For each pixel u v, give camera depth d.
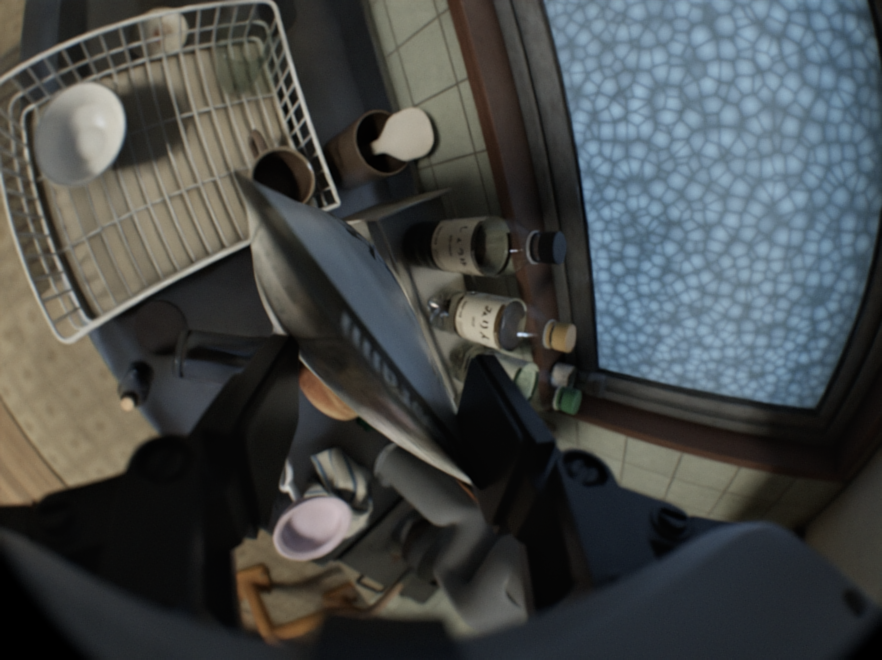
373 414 0.071
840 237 0.187
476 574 0.296
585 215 0.401
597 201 0.384
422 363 0.080
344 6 0.397
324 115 0.436
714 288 0.319
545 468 0.053
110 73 0.187
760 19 0.164
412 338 0.083
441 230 0.323
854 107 0.131
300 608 0.975
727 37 0.197
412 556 0.509
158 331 0.275
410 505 0.614
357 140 0.475
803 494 0.222
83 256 0.199
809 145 0.185
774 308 0.269
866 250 0.165
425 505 0.440
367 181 0.420
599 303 0.453
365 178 0.404
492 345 0.336
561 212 0.417
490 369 0.076
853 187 0.161
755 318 0.291
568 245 0.433
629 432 0.425
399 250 0.375
